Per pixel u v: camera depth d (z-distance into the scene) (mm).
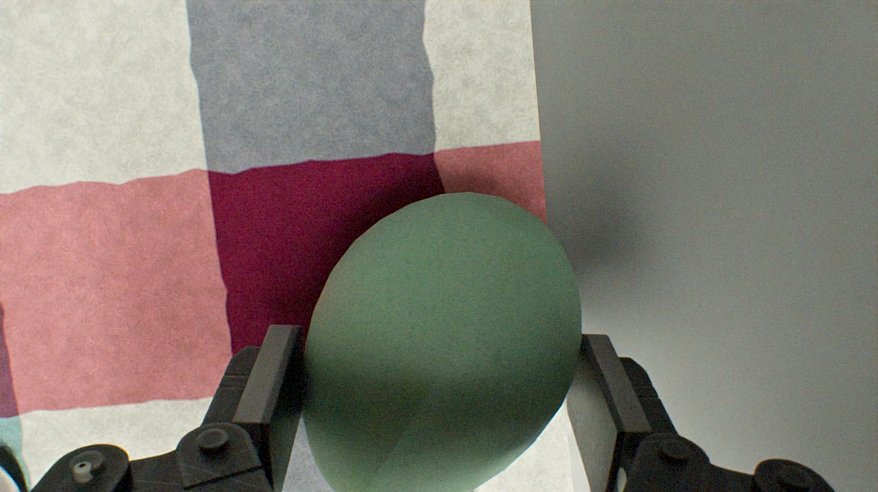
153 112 181
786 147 186
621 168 187
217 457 113
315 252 186
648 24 182
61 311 187
